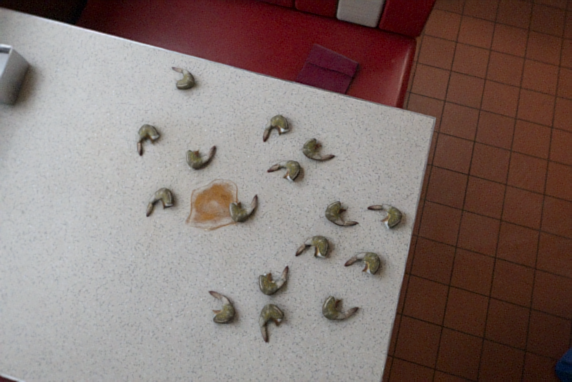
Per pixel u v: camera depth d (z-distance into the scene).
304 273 0.768
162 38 1.260
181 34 1.264
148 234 0.792
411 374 1.413
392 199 0.807
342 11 1.217
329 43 1.250
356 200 0.807
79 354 0.732
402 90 1.210
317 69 1.216
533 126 1.666
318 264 0.773
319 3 1.214
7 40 0.916
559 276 1.500
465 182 1.603
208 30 1.267
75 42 0.913
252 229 0.792
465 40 1.781
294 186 0.816
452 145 1.646
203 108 0.865
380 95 1.200
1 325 0.747
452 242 1.538
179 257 0.779
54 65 0.897
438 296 1.484
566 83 1.719
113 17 1.283
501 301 1.477
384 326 0.741
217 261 0.776
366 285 0.761
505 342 1.439
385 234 0.787
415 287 1.494
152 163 0.832
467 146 1.644
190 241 0.787
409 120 0.853
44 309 0.754
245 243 0.785
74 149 0.842
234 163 0.830
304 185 0.816
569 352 1.414
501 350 1.432
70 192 0.816
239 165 0.829
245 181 0.820
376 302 0.753
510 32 1.790
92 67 0.895
